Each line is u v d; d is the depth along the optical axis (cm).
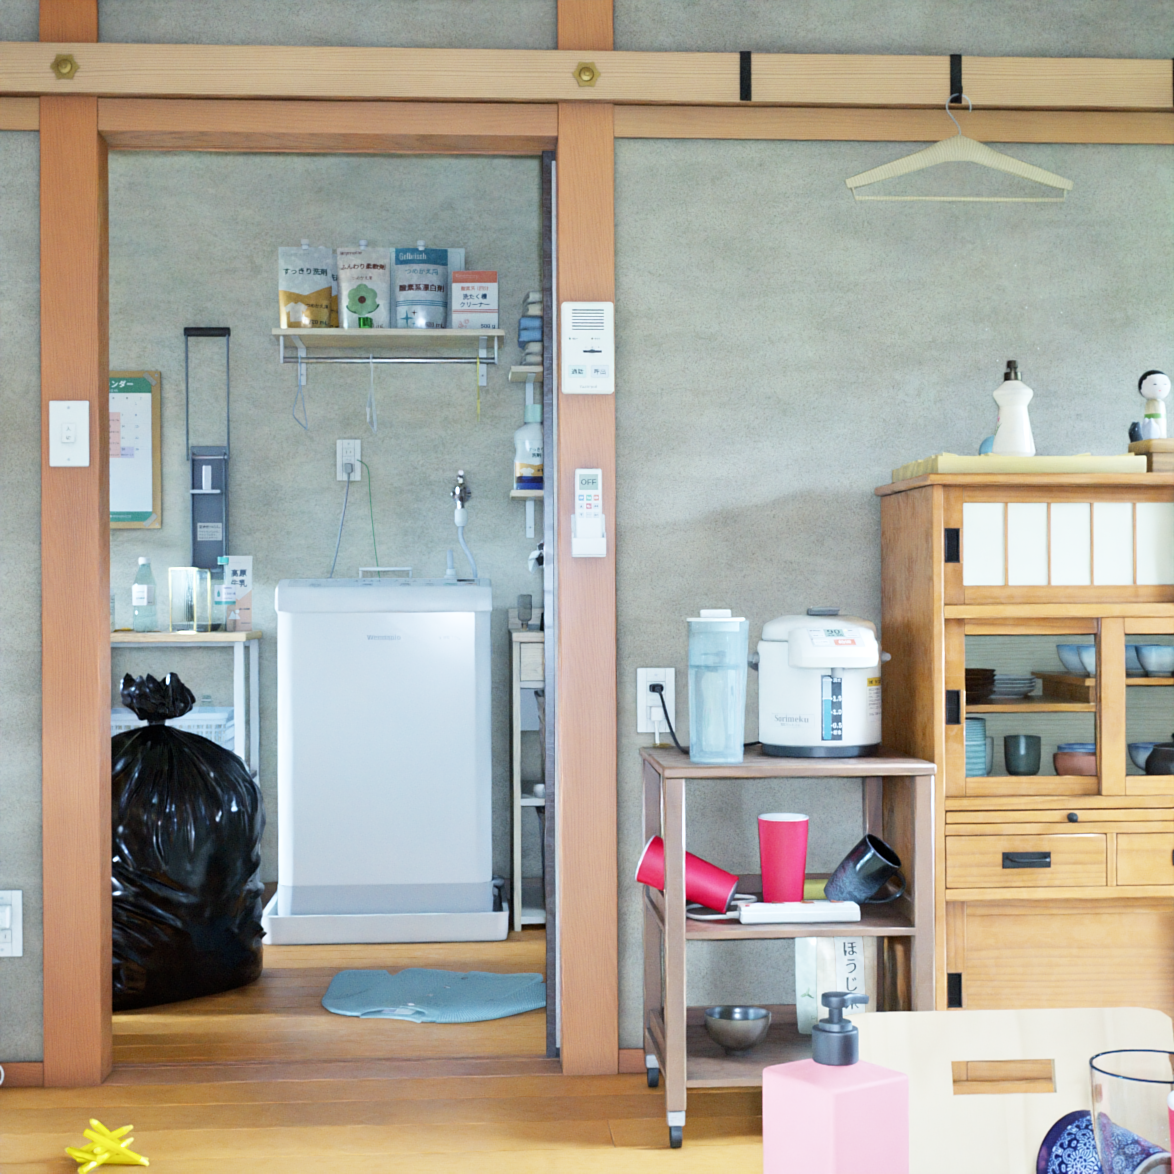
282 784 464.8
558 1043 346.9
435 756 466.1
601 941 335.8
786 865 304.0
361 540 527.9
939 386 342.1
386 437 528.5
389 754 465.3
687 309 338.9
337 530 527.5
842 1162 126.4
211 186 525.4
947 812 300.3
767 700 308.9
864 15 341.4
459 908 466.2
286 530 526.5
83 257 329.9
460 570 529.8
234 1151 290.3
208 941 398.2
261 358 526.2
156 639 484.9
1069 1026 187.7
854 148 341.1
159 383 523.4
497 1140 295.4
